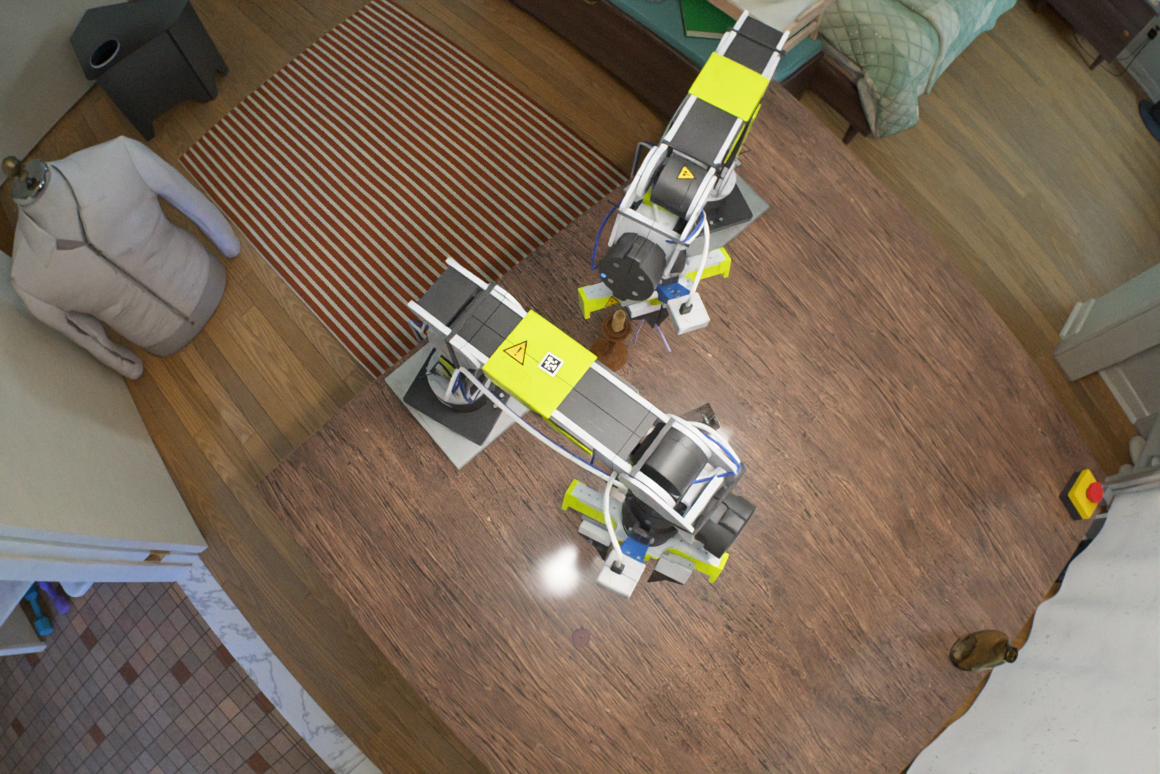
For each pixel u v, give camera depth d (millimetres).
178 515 1778
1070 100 2235
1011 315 2019
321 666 1803
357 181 2077
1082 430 1942
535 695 1045
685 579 767
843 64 1748
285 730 1762
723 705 1041
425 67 2166
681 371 1146
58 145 2148
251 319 1996
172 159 2115
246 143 2113
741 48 729
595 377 644
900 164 2121
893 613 1067
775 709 1038
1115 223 2114
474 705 1041
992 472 1114
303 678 1795
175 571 1758
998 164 2140
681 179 676
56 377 1478
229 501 1890
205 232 1836
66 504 1220
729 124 703
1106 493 1077
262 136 2117
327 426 1125
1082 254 2077
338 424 1126
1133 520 992
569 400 640
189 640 1806
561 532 1095
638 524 721
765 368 1148
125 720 1746
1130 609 800
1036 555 1082
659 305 856
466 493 1106
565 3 1898
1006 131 2174
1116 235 2102
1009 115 2192
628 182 1212
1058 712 783
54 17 1765
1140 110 2245
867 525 1097
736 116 706
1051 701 820
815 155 1232
